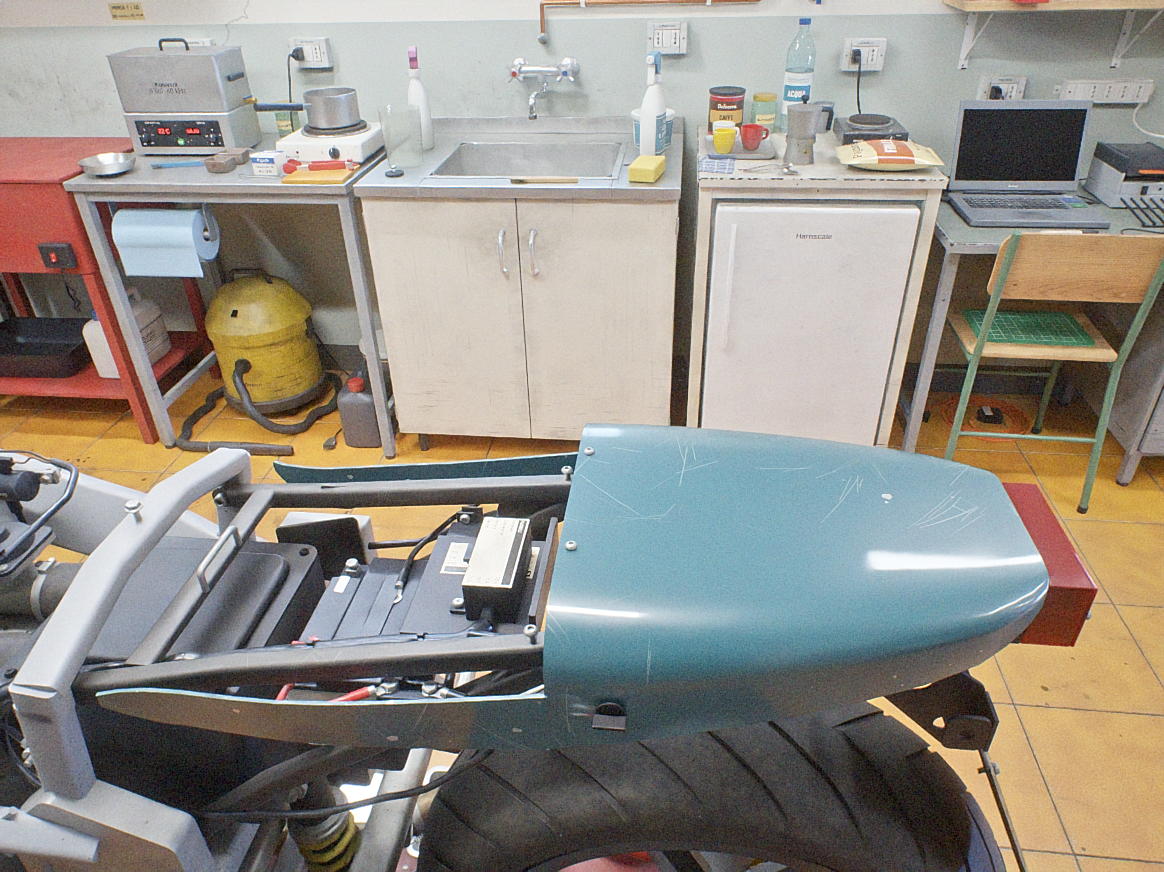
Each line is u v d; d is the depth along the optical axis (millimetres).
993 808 1566
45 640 609
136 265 2342
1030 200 2233
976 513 598
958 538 575
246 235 2897
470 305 2301
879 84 2401
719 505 614
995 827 1534
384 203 2170
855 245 2080
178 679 610
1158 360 2213
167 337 2890
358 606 734
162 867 674
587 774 725
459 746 574
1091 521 2279
